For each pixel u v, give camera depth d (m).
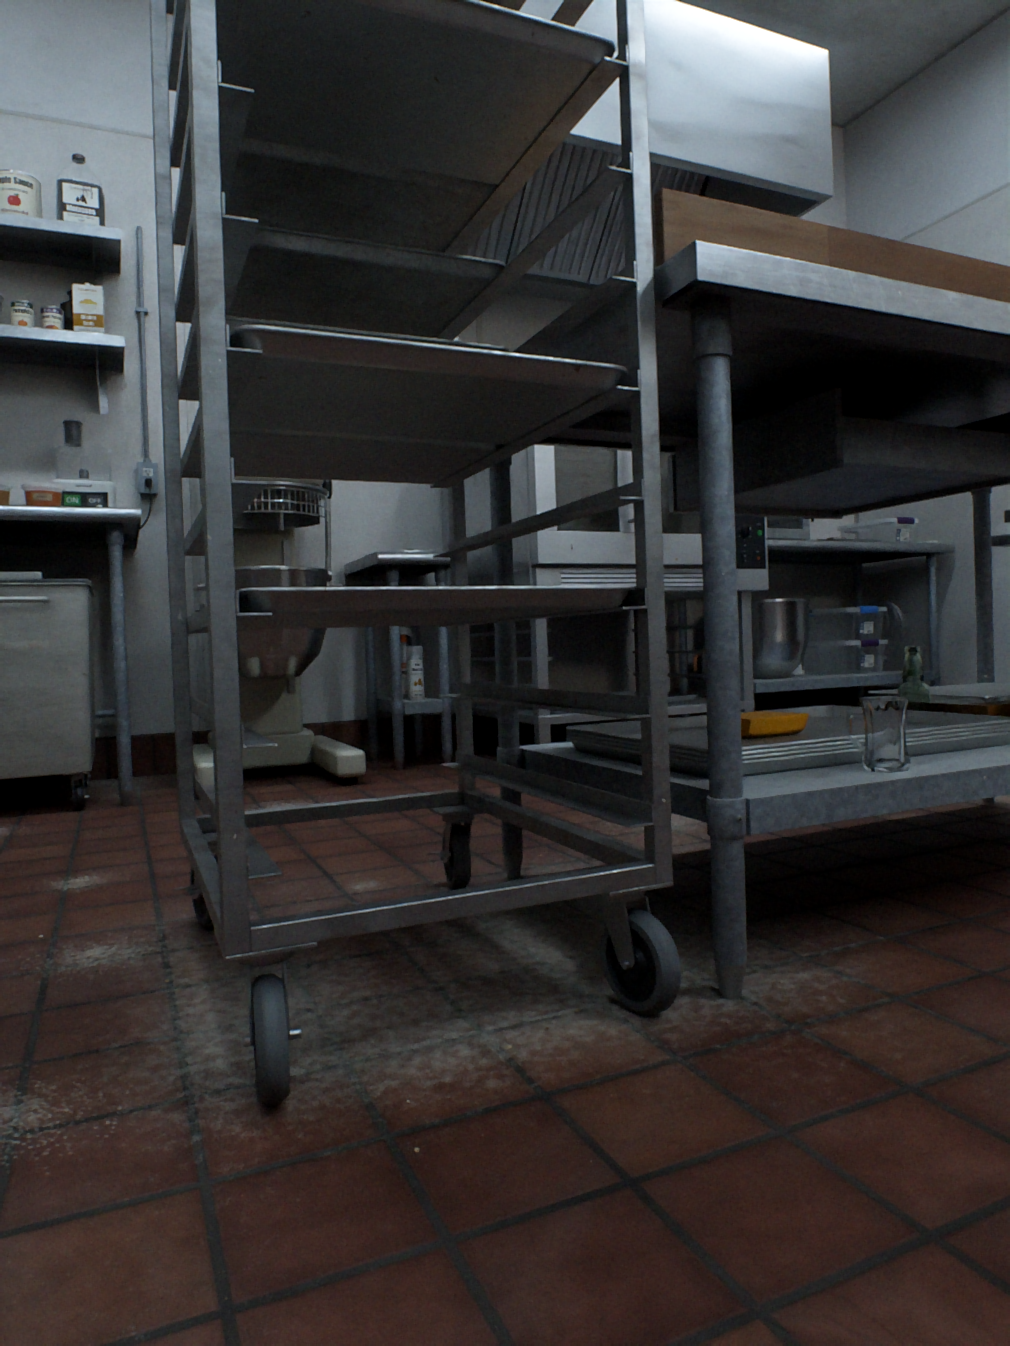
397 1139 0.801
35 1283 0.624
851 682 3.981
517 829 1.684
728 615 1.070
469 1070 0.929
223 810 0.845
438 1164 0.760
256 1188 0.733
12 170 2.909
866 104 4.508
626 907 1.102
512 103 1.098
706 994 1.106
